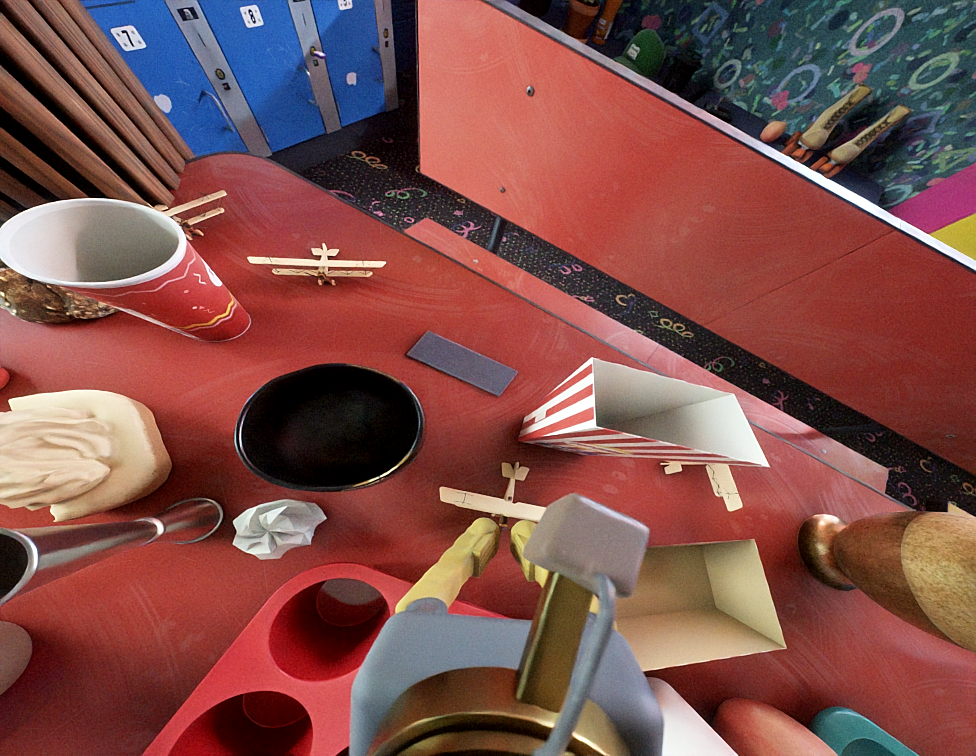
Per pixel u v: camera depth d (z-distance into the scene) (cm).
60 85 22.0
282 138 113.1
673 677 25.5
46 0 21.3
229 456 24.7
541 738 6.6
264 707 19.9
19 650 18.1
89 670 19.1
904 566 23.8
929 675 30.0
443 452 28.2
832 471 36.6
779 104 132.8
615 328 75.4
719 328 61.4
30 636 19.1
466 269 36.3
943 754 27.6
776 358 61.3
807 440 75.0
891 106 120.1
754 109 137.4
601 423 29.5
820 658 28.5
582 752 6.6
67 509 19.4
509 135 48.3
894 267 40.2
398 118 154.3
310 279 31.8
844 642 29.5
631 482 30.9
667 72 135.5
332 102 117.0
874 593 25.8
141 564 21.3
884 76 115.1
